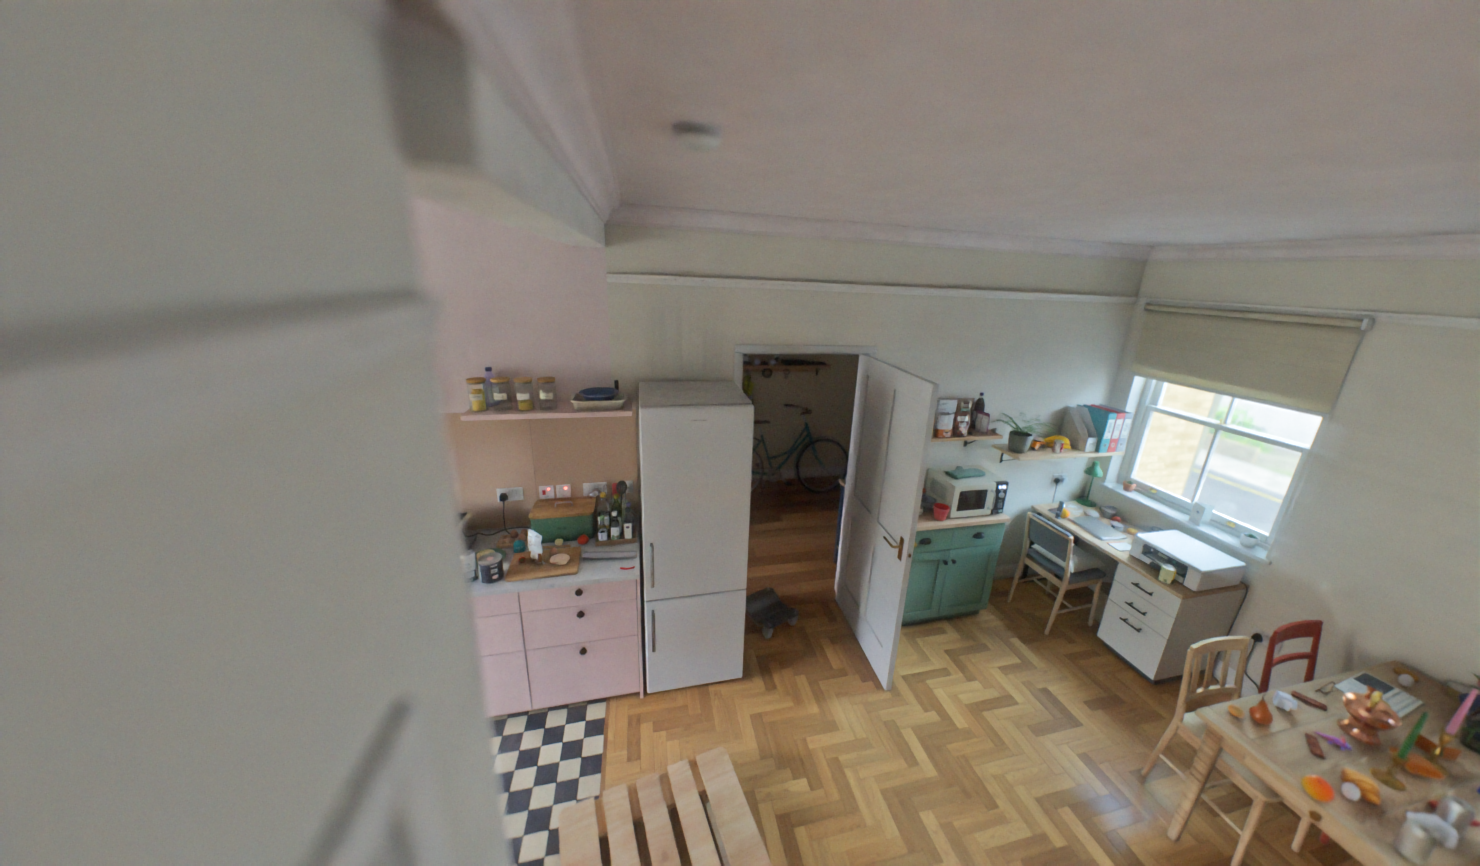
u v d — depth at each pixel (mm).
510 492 2908
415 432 533
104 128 228
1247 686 3069
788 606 3726
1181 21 581
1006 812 2350
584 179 1417
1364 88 739
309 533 360
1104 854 2196
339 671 390
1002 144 1130
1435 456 2326
